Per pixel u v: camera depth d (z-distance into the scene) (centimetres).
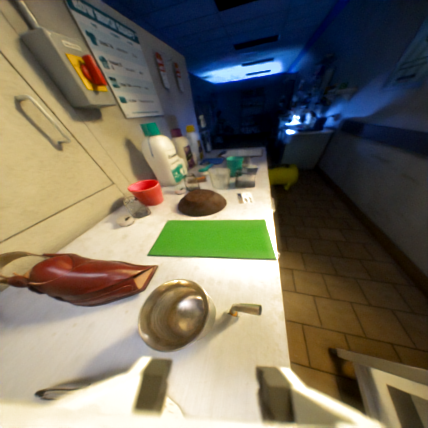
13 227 30.6
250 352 18.8
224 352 19.0
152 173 71.0
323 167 232.8
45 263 22.1
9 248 30.4
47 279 21.3
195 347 19.7
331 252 117.0
